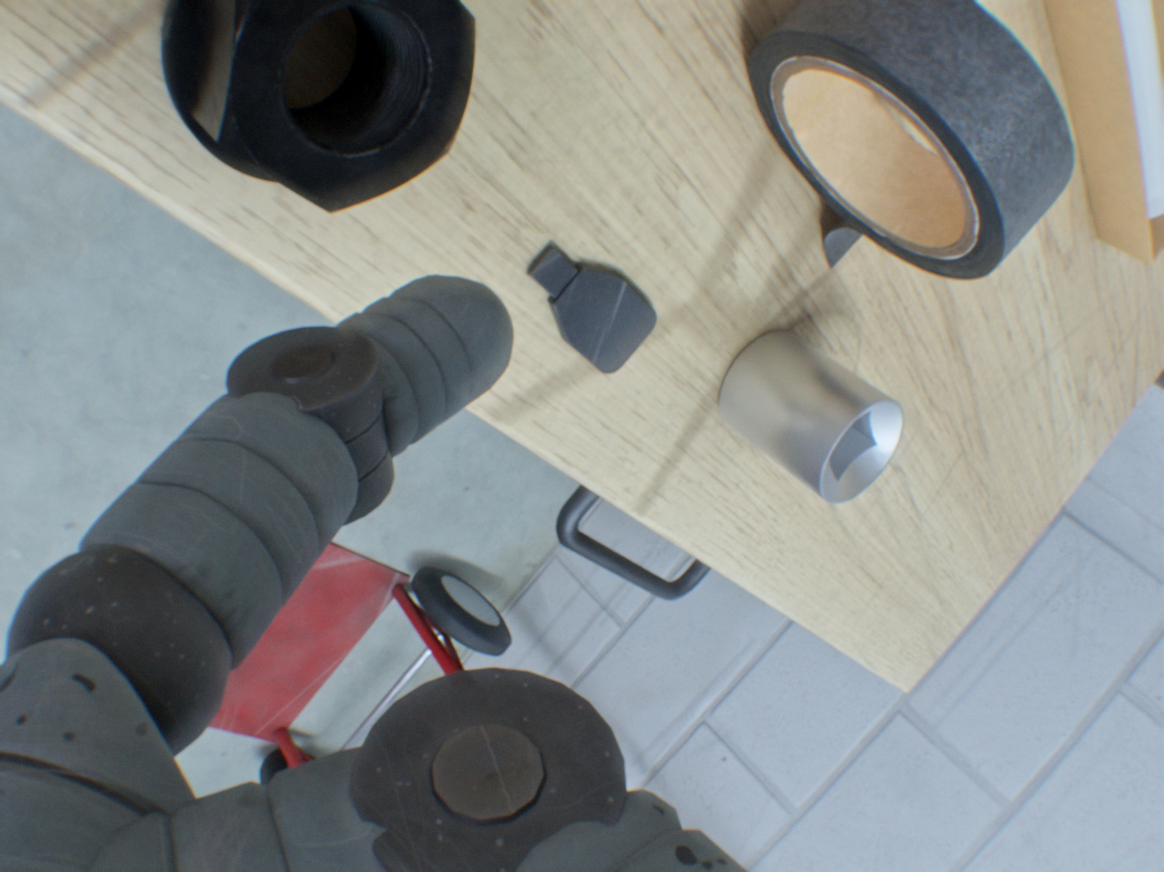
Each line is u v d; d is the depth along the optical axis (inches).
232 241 6.79
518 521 64.76
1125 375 19.56
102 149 5.84
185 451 3.21
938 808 47.10
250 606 3.00
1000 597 49.79
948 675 49.76
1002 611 49.42
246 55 4.94
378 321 3.95
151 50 5.67
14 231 36.02
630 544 65.38
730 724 55.95
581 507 15.21
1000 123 6.71
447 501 59.85
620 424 10.45
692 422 11.17
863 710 51.71
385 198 7.34
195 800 2.21
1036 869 42.85
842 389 10.12
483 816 2.10
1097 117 12.00
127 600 2.62
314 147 5.50
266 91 5.13
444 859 2.03
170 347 43.43
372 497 3.87
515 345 8.97
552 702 2.39
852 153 9.18
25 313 38.19
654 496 11.54
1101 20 10.10
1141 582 45.51
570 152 8.11
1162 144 12.32
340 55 6.47
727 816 53.60
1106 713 44.03
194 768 59.57
